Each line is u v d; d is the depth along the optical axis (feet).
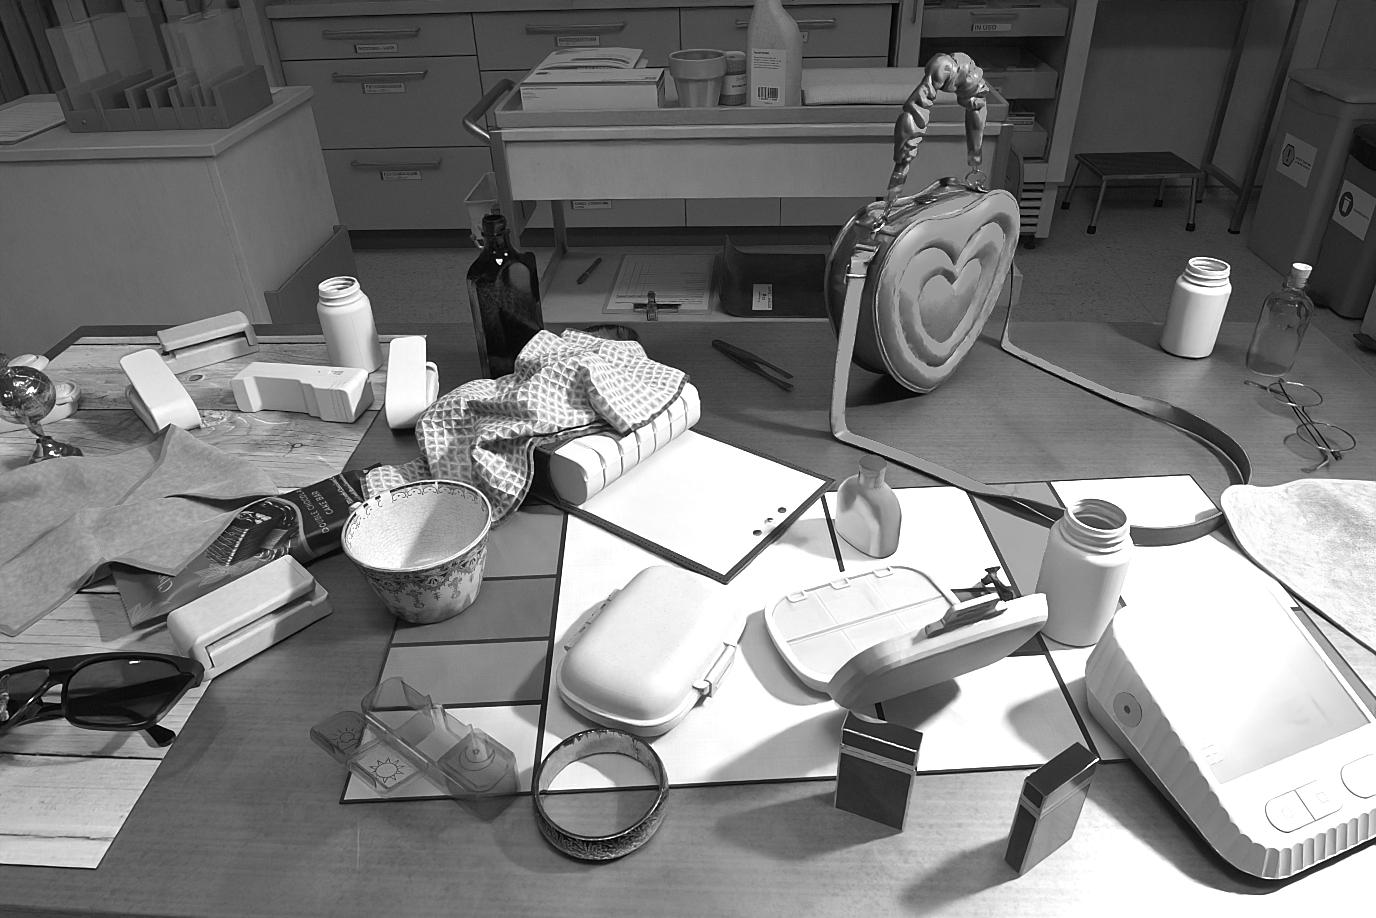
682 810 1.579
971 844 1.510
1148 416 2.588
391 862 1.510
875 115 5.176
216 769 1.670
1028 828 1.403
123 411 2.750
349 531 1.939
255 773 1.661
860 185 5.400
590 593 2.032
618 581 2.063
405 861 1.511
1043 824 1.396
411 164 10.963
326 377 2.647
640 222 11.369
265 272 5.973
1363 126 9.175
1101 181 12.757
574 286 6.706
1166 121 12.267
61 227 5.649
